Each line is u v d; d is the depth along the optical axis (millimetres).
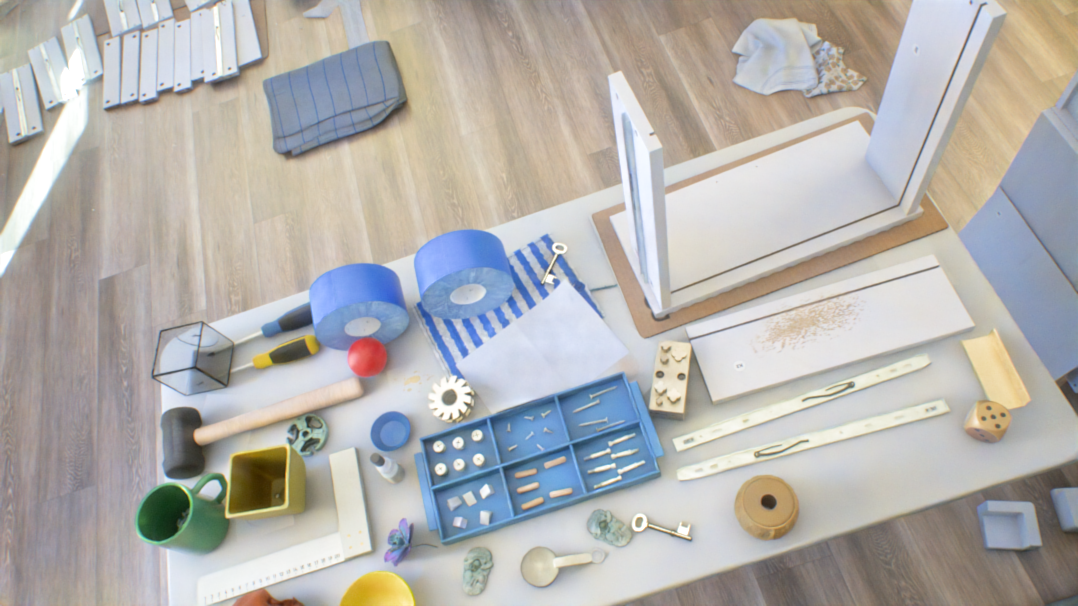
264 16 2716
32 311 2319
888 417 989
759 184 1152
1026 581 1526
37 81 2775
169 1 2839
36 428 2129
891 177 1085
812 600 1581
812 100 2128
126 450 2044
